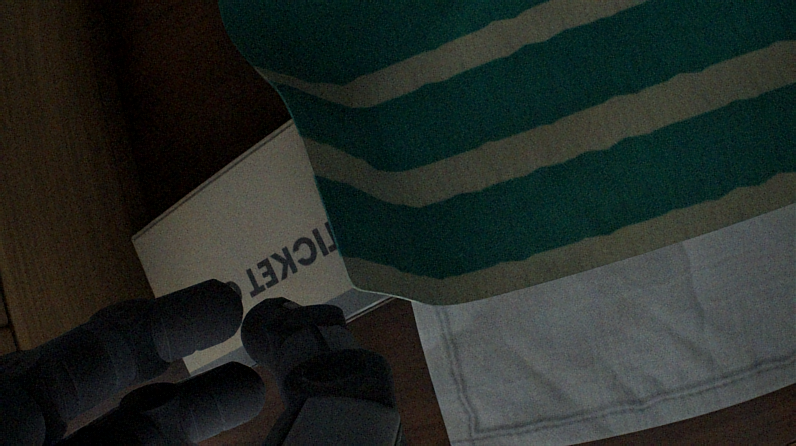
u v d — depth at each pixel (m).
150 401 0.129
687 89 0.182
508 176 0.207
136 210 0.264
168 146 0.264
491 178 0.209
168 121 0.263
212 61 0.252
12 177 0.210
